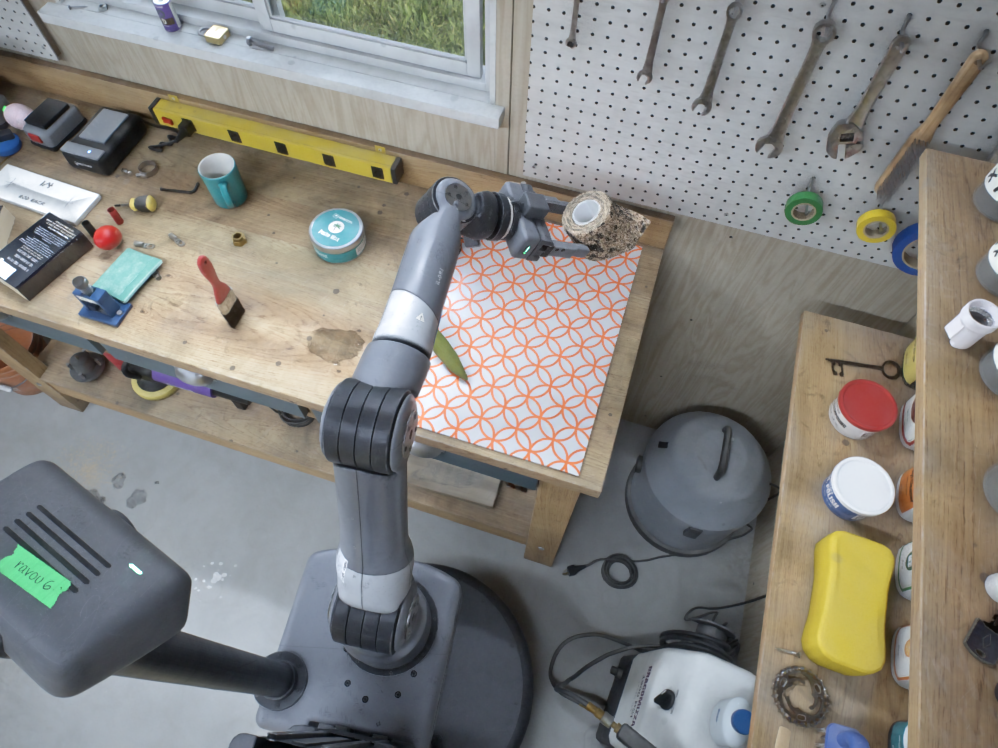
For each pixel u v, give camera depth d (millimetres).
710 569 1998
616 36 1052
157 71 1488
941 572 641
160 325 1326
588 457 1206
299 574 1970
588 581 1975
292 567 1979
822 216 1226
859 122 1002
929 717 580
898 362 1233
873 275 1341
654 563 2004
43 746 1743
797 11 935
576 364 1295
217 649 771
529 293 1374
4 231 1414
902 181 1046
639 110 1155
